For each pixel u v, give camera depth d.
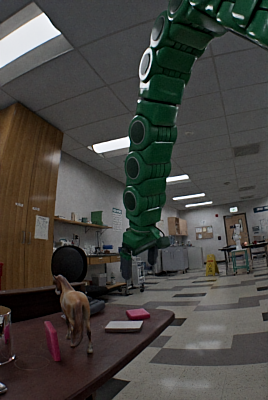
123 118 3.098
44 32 1.665
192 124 3.436
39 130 2.690
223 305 2.778
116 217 5.218
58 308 0.642
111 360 0.307
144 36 1.893
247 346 1.435
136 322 0.508
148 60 0.447
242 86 2.679
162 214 8.401
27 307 0.524
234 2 0.244
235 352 1.365
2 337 0.240
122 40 1.901
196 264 7.973
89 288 1.963
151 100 0.469
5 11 1.360
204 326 2.043
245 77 2.531
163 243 0.485
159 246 0.489
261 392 0.809
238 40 2.019
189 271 7.385
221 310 2.556
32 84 2.212
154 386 0.976
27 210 2.262
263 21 0.193
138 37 1.895
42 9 1.448
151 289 4.456
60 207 3.498
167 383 1.011
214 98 2.873
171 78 0.464
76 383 0.218
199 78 2.499
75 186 4.013
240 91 2.774
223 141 4.088
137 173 0.488
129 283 4.691
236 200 9.839
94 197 4.541
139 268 4.850
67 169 3.882
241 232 9.658
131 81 2.432
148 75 0.451
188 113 3.147
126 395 0.866
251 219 9.773
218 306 2.760
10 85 2.147
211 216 10.300
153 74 0.450
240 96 2.872
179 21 0.364
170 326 2.122
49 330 0.305
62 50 1.907
